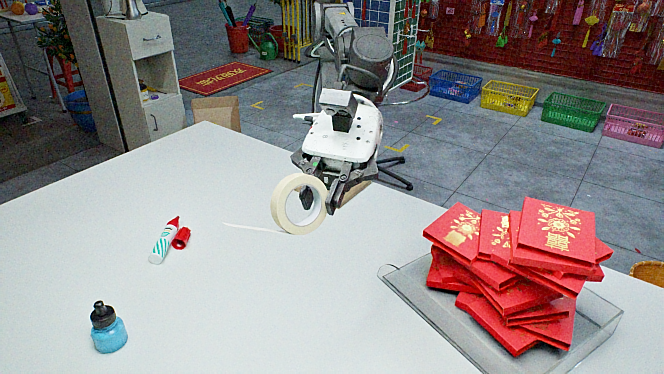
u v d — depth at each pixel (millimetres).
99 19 2584
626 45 3341
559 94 3705
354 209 1101
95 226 1033
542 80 3785
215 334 778
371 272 913
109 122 3034
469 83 4159
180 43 5530
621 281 898
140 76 2944
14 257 941
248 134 3374
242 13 7069
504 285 728
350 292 865
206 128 1487
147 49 2618
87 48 2788
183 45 5454
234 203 1118
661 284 1754
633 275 1744
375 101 659
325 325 797
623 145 3279
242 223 1048
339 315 817
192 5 7578
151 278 892
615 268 2161
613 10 3264
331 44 1016
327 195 585
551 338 729
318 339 771
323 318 810
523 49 3763
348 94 577
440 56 4209
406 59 2456
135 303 836
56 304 832
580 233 652
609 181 2847
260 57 5027
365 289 872
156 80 2993
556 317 732
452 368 725
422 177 2866
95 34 2677
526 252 645
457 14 3951
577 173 2928
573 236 648
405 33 2311
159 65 2902
